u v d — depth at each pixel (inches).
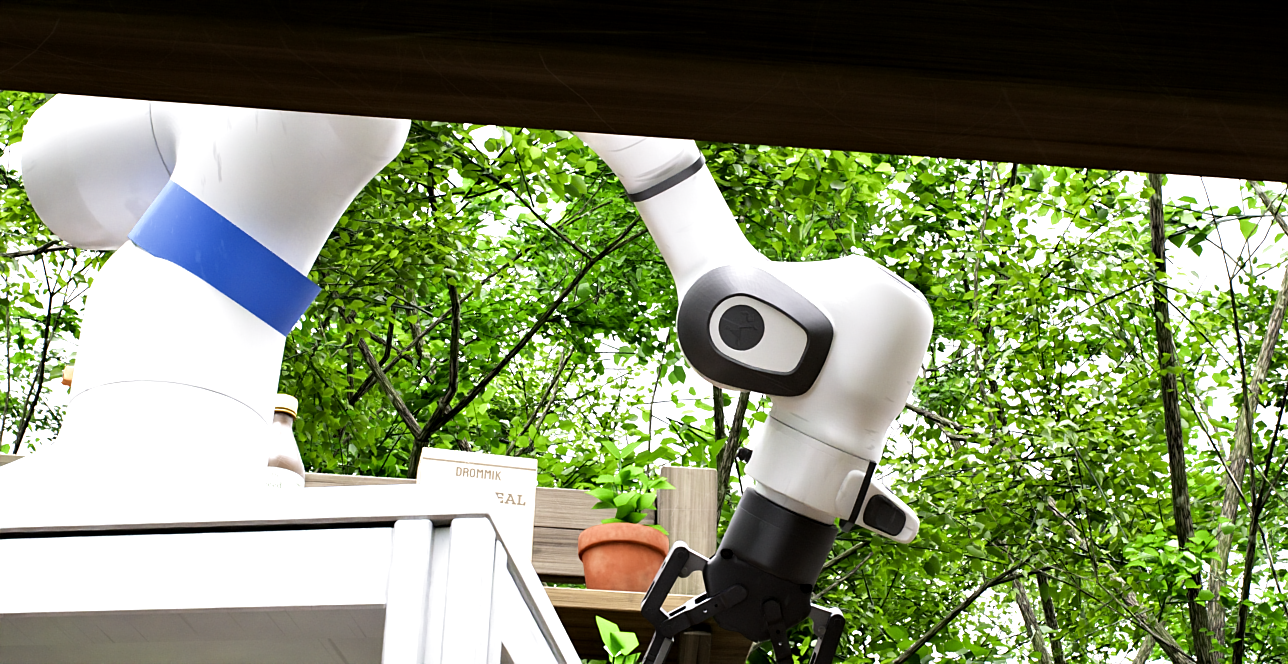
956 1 12.80
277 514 36.18
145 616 35.91
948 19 12.73
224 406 45.79
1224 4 12.96
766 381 61.10
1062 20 12.80
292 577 35.68
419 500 35.92
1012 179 1378.20
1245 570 696.78
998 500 783.29
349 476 90.18
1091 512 1080.58
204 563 36.03
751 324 60.91
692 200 65.66
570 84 12.61
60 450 42.70
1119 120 12.76
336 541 35.87
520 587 38.33
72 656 42.21
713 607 62.64
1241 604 700.59
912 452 1126.09
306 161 47.77
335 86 12.70
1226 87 12.67
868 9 12.72
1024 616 1538.34
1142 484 1030.33
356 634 36.36
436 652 34.91
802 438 61.46
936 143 13.03
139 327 46.07
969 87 12.60
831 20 12.66
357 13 12.40
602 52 12.46
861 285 61.43
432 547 35.72
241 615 35.73
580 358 1471.60
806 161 895.88
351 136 47.93
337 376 808.68
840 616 62.92
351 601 35.32
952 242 753.18
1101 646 1935.15
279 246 47.87
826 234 907.01
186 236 46.80
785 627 62.98
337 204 48.92
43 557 36.51
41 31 12.30
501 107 12.84
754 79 12.54
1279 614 683.89
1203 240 1850.11
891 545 1037.54
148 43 12.38
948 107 12.70
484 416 1751.32
